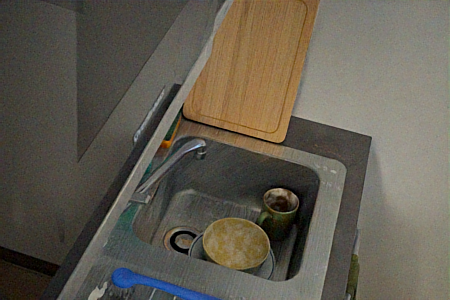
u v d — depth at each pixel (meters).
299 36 1.482
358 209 1.475
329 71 1.588
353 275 1.448
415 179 1.708
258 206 1.659
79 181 0.421
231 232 1.550
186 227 1.595
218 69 1.554
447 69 1.507
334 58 1.564
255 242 1.537
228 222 1.538
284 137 1.586
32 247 0.374
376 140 1.669
